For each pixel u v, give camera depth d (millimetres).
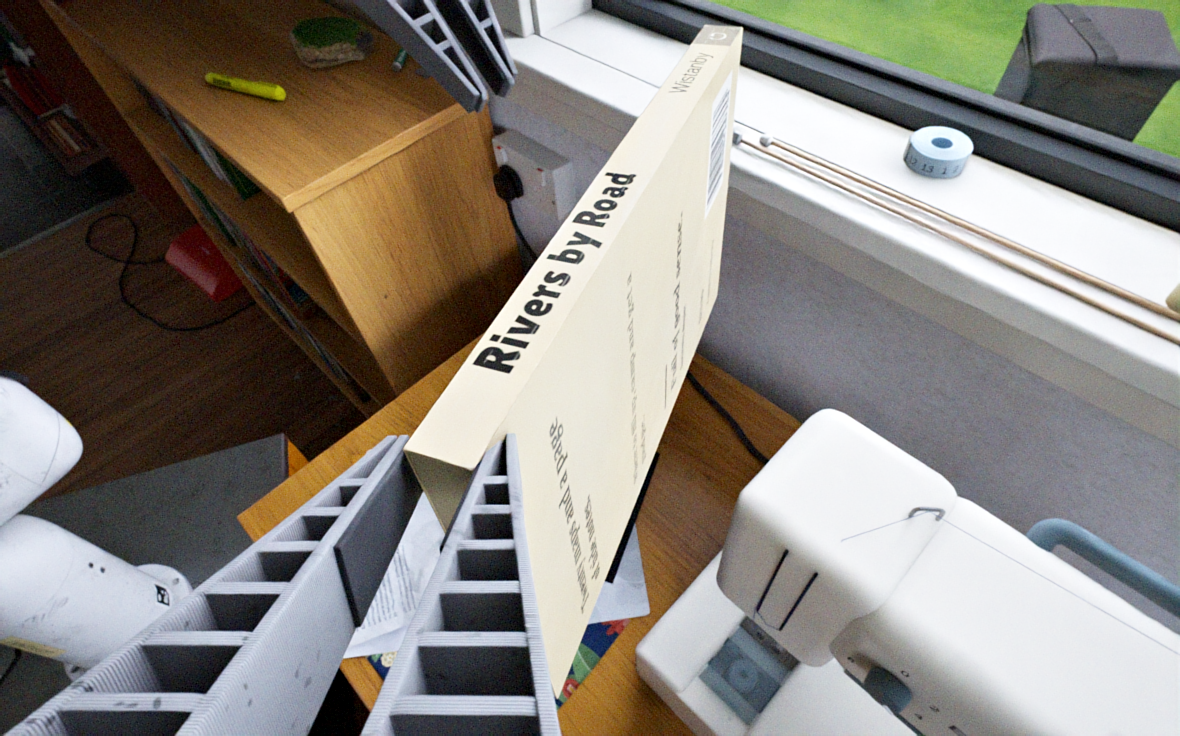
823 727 434
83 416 1693
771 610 357
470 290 937
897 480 309
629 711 524
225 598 78
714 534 609
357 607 91
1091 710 250
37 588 510
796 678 453
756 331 688
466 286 926
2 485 453
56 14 1175
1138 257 408
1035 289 398
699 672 463
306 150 698
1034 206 444
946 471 608
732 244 630
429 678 70
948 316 484
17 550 501
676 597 576
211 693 63
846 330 589
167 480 764
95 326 1895
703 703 451
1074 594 263
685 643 473
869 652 294
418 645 68
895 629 277
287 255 1021
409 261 822
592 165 720
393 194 748
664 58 601
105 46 891
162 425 1656
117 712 62
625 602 575
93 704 63
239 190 1102
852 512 301
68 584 534
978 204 449
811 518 301
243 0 952
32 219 2242
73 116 2364
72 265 2074
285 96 771
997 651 265
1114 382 421
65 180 2375
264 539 88
